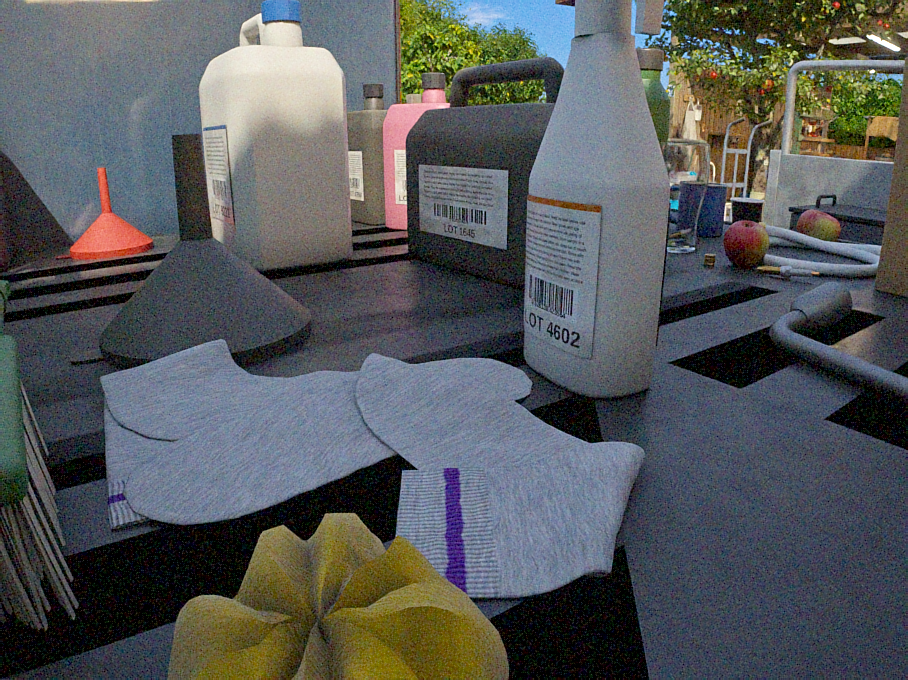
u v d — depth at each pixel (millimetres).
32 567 188
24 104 823
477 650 135
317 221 681
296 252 676
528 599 196
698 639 175
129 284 631
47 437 299
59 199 890
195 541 223
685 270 680
